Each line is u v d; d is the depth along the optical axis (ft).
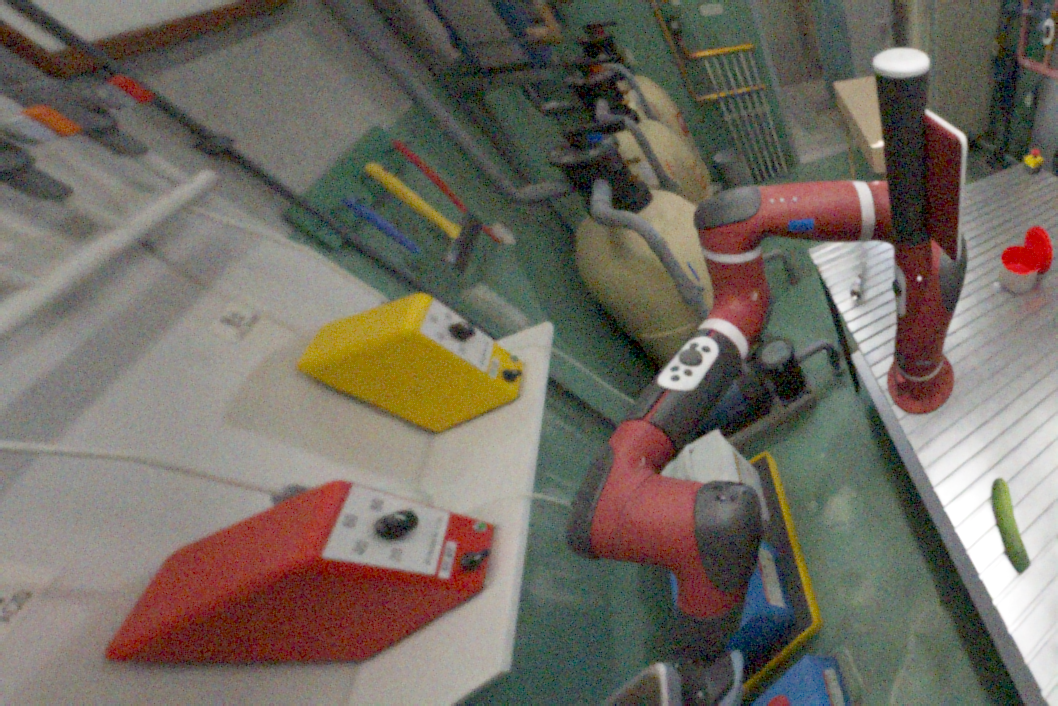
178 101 1.686
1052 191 4.912
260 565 1.122
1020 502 2.402
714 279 1.896
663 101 7.484
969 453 2.571
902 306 2.175
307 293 1.799
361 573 1.264
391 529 1.345
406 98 3.027
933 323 2.218
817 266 3.881
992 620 3.537
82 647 0.998
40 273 1.163
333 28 2.638
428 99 2.953
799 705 2.907
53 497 1.042
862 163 11.379
